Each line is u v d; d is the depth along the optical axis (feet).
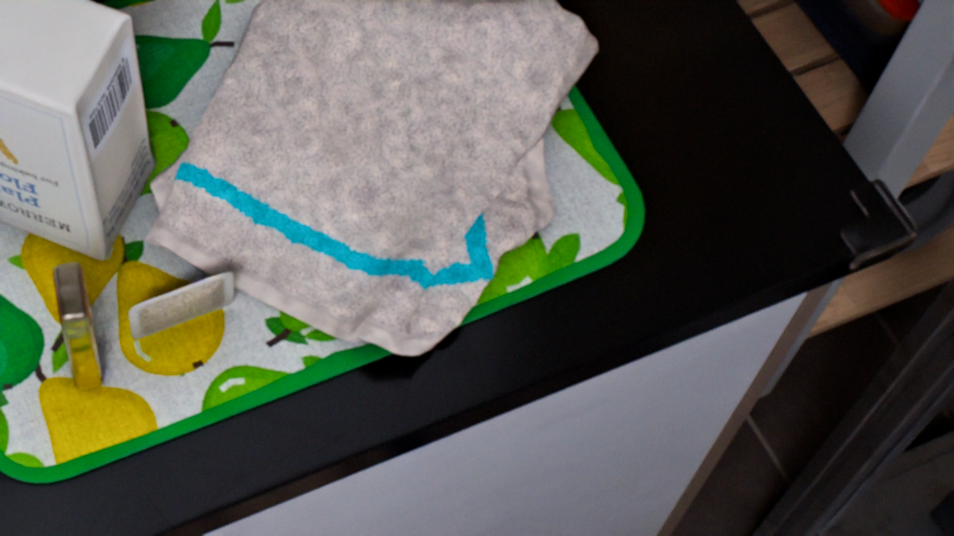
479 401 3.080
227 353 3.159
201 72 3.494
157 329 3.149
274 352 3.151
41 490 3.077
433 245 3.130
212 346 3.169
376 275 3.179
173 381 3.140
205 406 3.113
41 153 2.997
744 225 3.207
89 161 2.980
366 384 3.119
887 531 5.272
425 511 3.765
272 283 3.211
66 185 3.064
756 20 5.068
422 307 3.129
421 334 3.096
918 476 5.351
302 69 3.370
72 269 2.915
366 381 3.122
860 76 4.853
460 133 3.255
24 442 3.108
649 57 3.418
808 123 3.305
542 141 3.286
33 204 3.200
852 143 4.648
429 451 3.416
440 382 3.106
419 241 3.149
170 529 3.017
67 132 2.893
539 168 3.269
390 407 3.091
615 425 3.755
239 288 3.217
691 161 3.288
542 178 3.263
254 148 3.296
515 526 4.168
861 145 4.608
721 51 3.409
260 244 3.251
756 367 3.786
